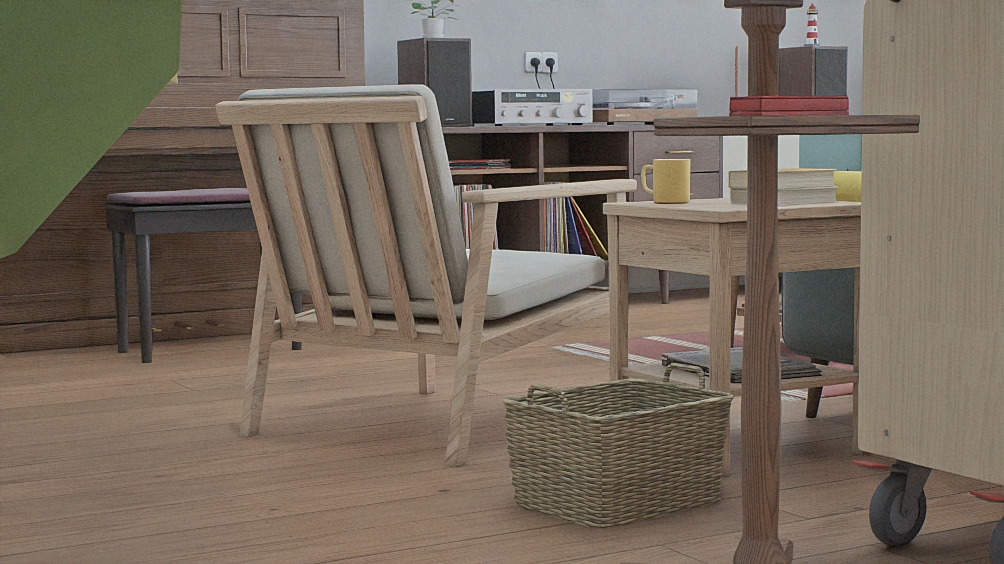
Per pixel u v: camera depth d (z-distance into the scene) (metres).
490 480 3.154
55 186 0.256
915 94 2.482
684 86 6.734
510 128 5.767
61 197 0.259
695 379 3.288
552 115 5.922
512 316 3.579
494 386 4.300
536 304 3.569
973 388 2.412
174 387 4.343
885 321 2.572
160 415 3.916
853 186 3.523
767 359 2.234
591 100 6.003
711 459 2.922
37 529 2.804
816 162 6.548
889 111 2.535
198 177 5.352
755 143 2.212
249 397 3.638
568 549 2.632
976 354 2.402
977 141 2.374
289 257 3.593
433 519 2.844
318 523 2.824
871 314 2.600
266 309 3.656
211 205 4.838
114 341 5.231
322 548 2.655
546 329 3.536
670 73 6.692
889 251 2.554
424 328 3.519
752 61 2.204
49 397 4.201
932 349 2.483
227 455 3.425
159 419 3.862
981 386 2.397
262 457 3.400
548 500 2.859
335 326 3.595
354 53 5.605
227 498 3.024
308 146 3.405
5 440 3.620
